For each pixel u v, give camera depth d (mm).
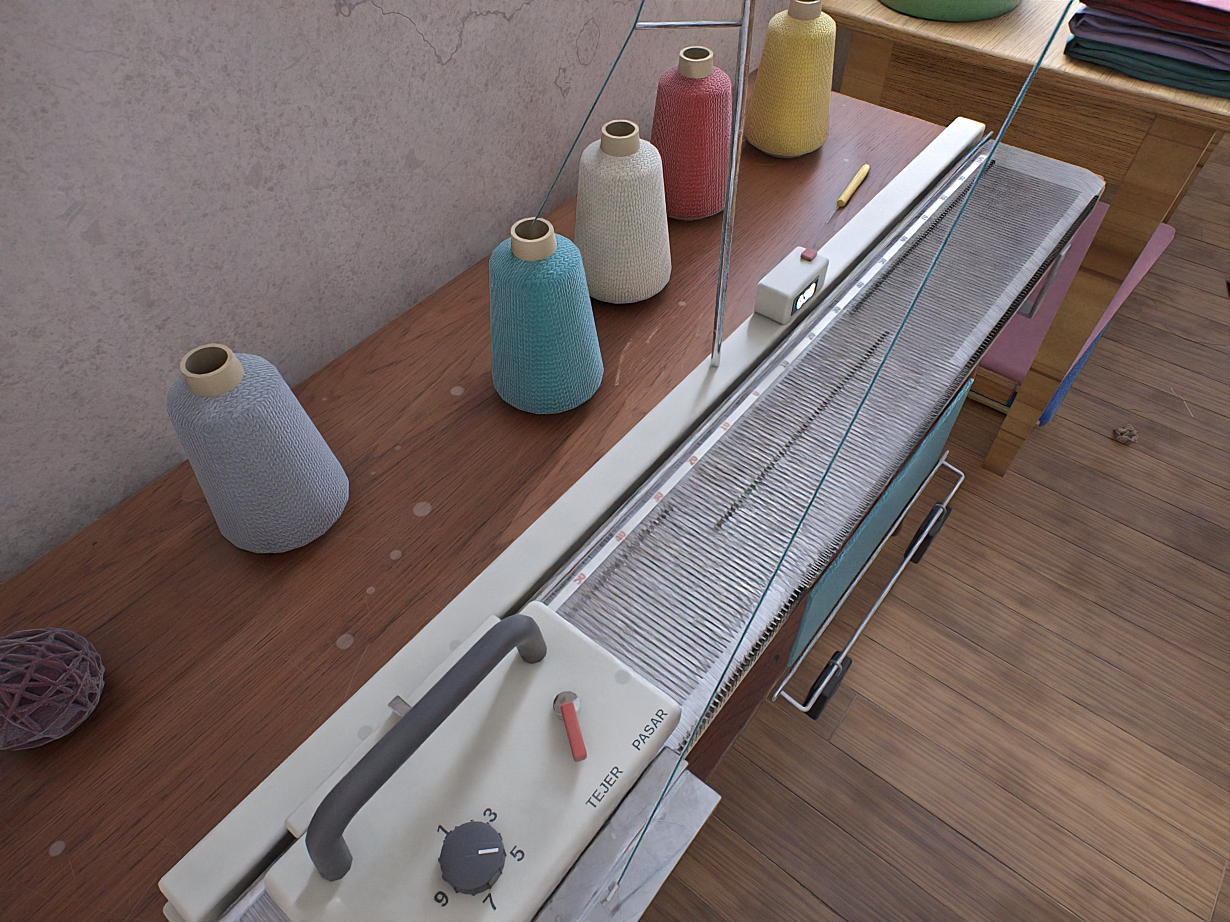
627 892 436
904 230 813
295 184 703
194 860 441
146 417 698
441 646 518
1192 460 1612
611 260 775
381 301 847
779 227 909
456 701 422
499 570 554
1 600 617
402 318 818
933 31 1124
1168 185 1097
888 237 792
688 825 457
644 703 471
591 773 446
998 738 1264
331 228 754
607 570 558
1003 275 766
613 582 558
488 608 535
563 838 425
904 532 1511
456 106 802
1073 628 1382
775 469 620
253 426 546
